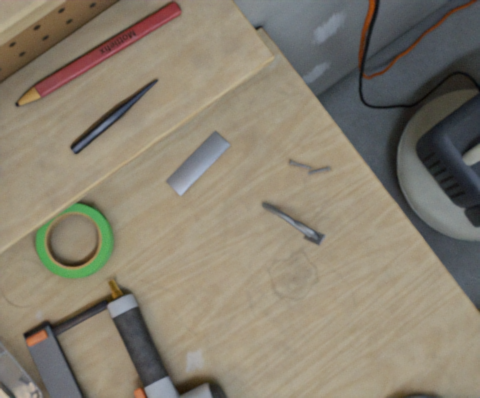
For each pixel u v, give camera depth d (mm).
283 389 999
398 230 1023
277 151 1039
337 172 1034
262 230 1026
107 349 1009
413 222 1923
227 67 643
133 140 636
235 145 1041
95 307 997
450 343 1003
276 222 1027
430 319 1007
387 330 1006
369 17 1052
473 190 1546
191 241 1025
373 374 1000
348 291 1014
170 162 1039
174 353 1007
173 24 648
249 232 1026
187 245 1025
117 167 635
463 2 1993
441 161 1584
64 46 648
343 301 1012
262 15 1041
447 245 1915
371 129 1955
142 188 1036
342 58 1717
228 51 645
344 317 1010
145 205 1033
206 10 649
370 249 1020
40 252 1003
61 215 1009
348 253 1020
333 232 1024
